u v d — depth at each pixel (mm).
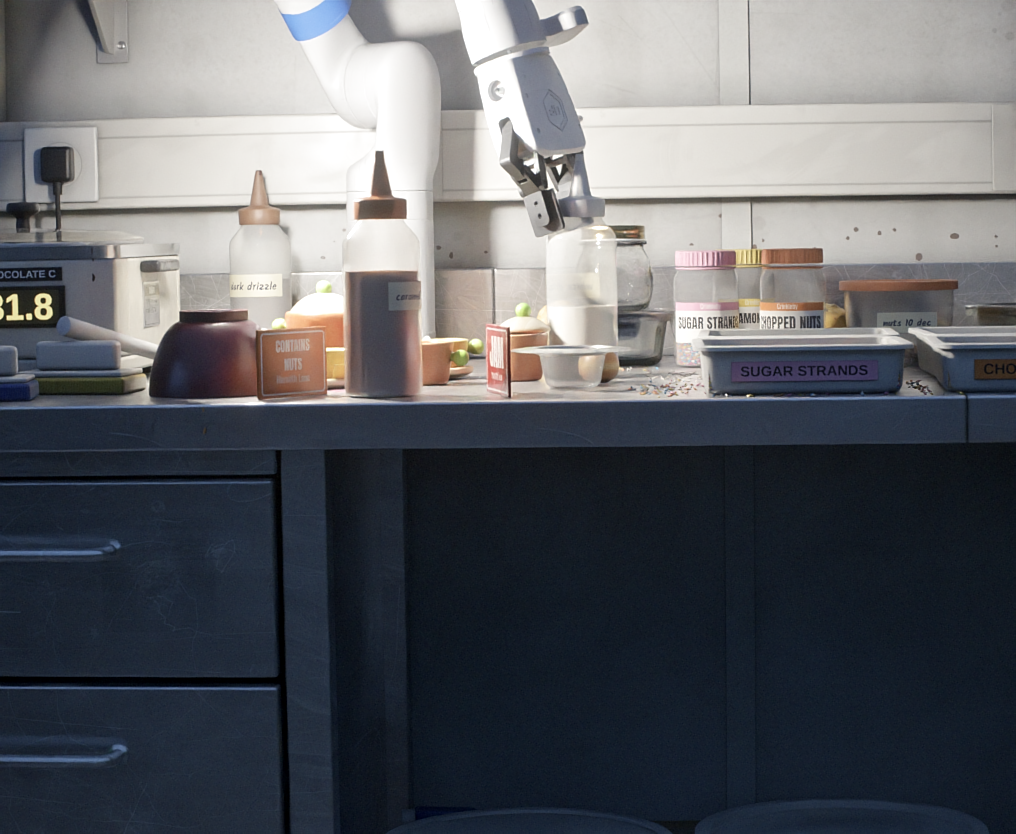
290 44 2865
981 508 2842
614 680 2888
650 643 2881
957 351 2132
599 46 2838
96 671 2218
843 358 2143
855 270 2816
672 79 2835
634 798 2895
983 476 2839
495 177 2812
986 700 2856
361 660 2616
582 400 2137
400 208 2199
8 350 2254
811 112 2780
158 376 2260
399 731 2804
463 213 2863
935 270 2809
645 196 2801
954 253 2824
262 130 2828
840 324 2630
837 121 2778
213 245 2888
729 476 2859
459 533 2889
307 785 2234
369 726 2671
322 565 2219
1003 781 2861
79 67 2885
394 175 2685
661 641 2880
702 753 2886
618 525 2875
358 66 2693
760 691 2876
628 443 2135
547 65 2446
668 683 2883
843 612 2862
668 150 2795
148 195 2843
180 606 2208
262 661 2206
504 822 2507
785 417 2124
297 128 2825
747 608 2868
